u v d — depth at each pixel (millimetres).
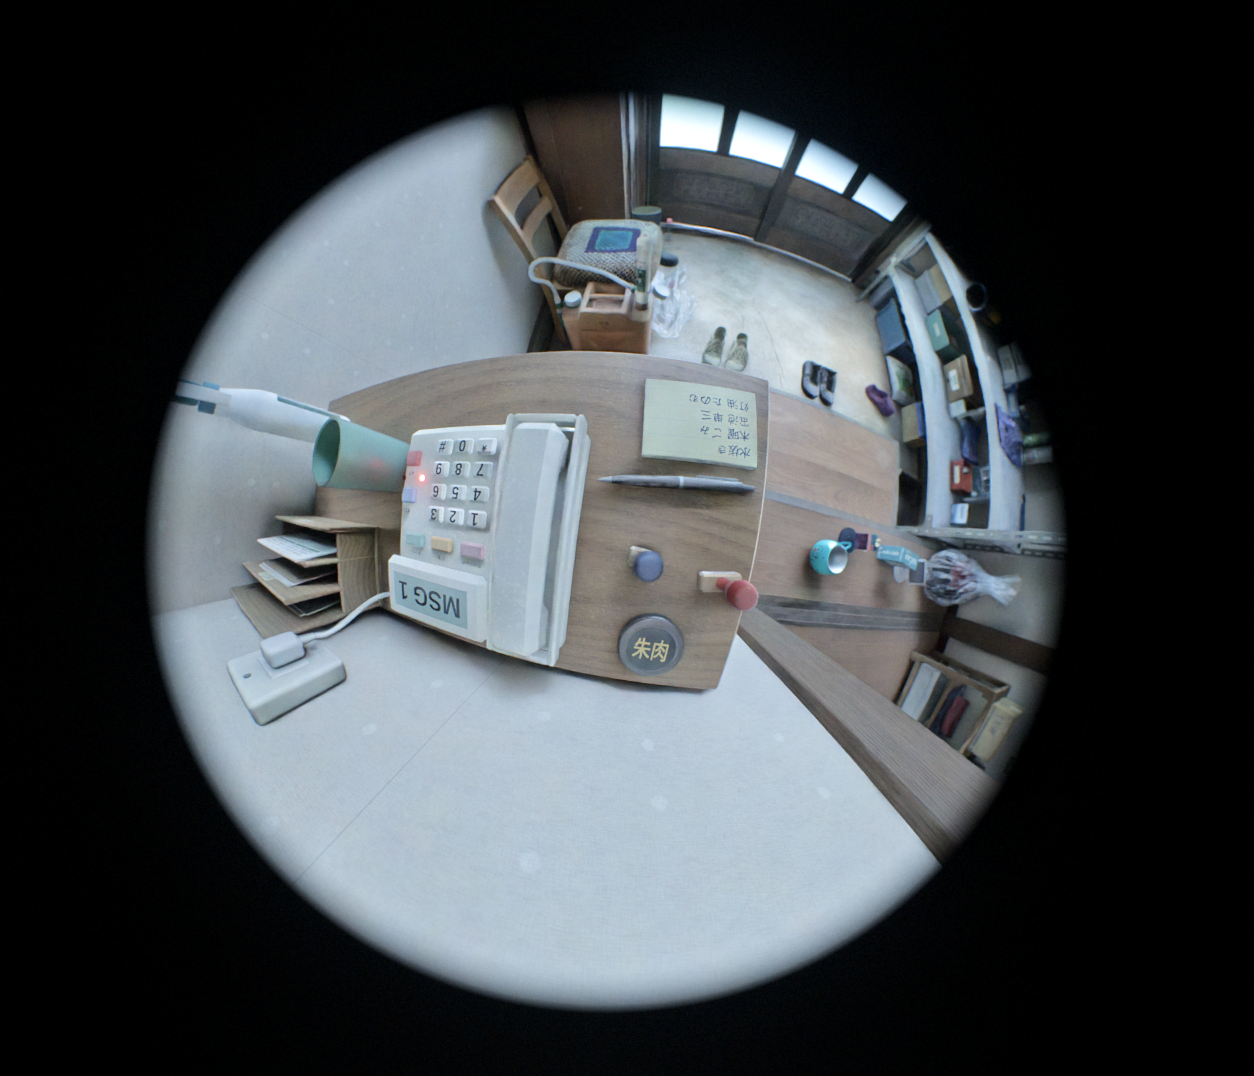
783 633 358
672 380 182
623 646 197
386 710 123
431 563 193
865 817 59
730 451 176
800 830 69
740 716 184
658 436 181
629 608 208
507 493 146
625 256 515
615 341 746
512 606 152
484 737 134
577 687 215
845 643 699
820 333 820
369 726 103
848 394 853
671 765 132
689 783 117
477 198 244
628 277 557
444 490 181
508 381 196
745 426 172
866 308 713
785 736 151
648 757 140
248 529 147
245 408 82
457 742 122
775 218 535
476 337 535
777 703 199
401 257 210
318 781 52
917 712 528
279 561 169
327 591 163
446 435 178
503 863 57
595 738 154
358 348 242
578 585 211
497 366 196
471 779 99
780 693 216
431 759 102
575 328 692
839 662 709
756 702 204
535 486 143
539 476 143
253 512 152
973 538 364
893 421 820
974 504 473
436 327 390
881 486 750
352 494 233
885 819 51
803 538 684
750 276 819
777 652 285
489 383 198
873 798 69
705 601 201
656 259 521
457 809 78
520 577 150
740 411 171
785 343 868
